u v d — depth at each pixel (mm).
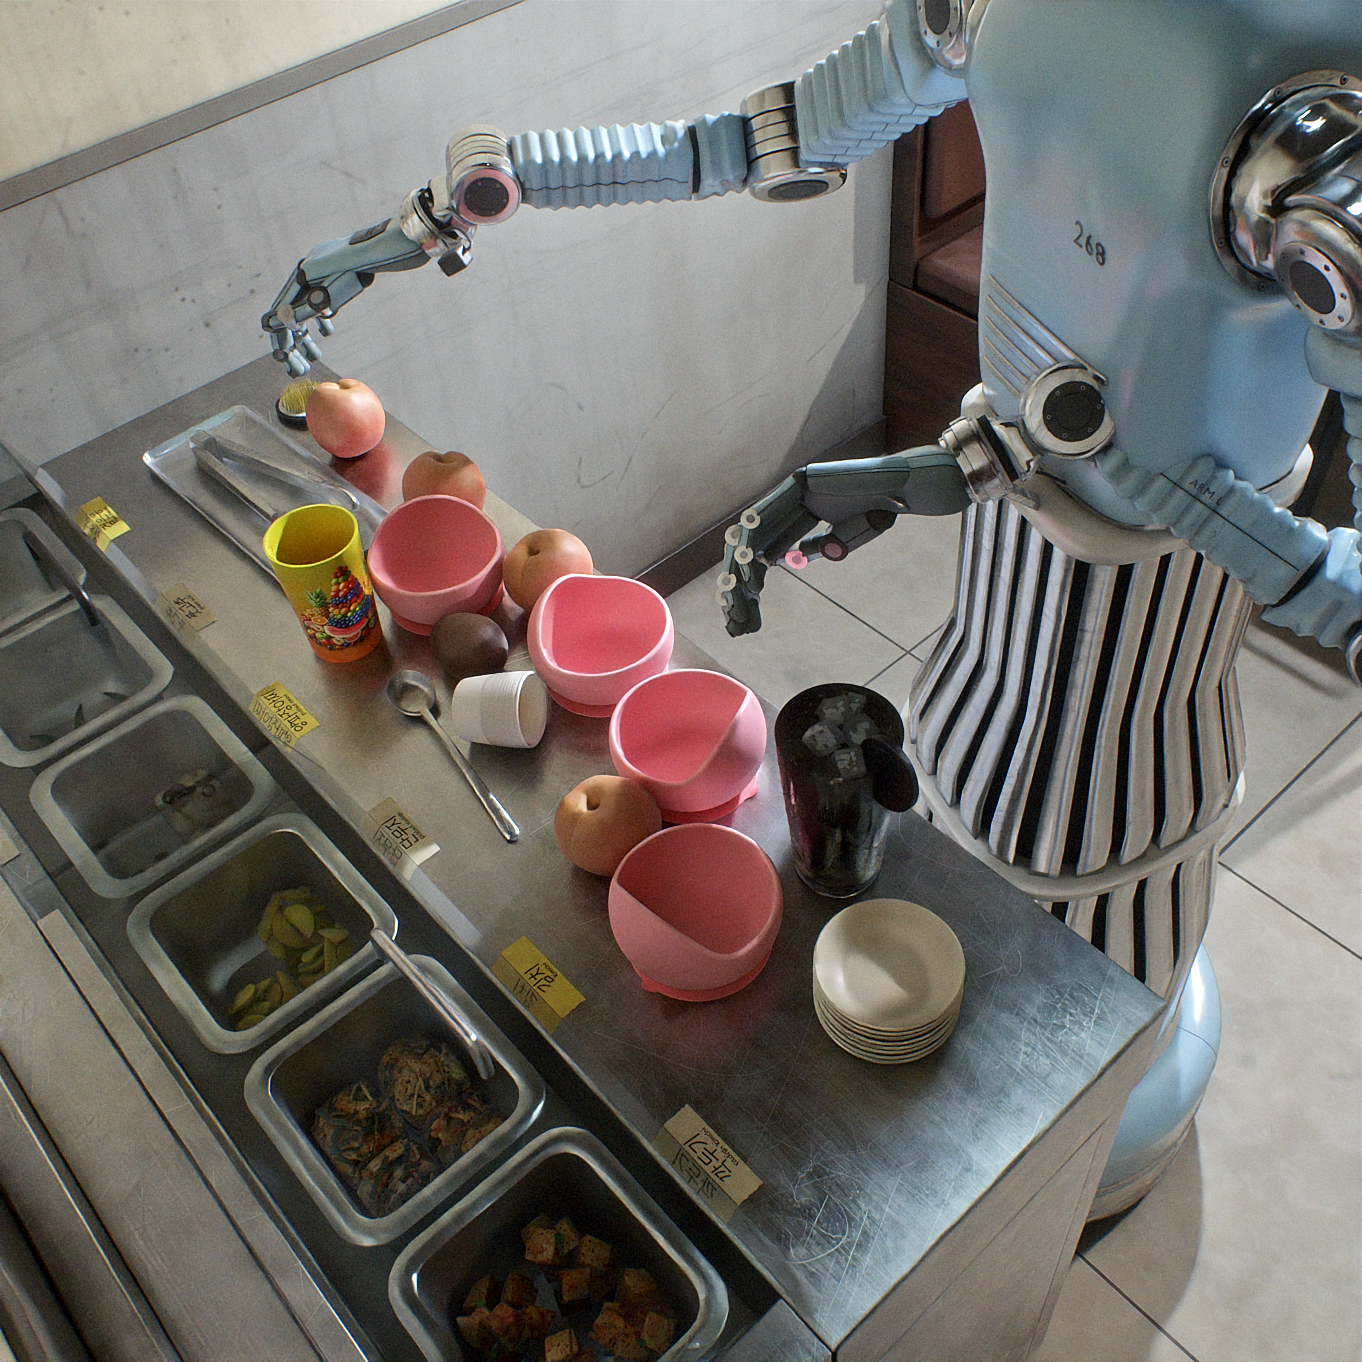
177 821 1215
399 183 1695
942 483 970
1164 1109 1548
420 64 1631
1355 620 939
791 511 1042
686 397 2264
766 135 1255
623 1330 865
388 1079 1020
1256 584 954
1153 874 1306
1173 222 798
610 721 1101
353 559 1179
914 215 2335
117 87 1418
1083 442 945
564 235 1913
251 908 1141
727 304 2214
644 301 2085
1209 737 1220
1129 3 796
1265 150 754
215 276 1596
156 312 1570
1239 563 952
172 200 1515
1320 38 761
